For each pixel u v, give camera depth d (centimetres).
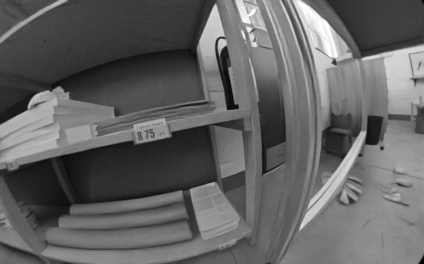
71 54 21.9
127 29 25.2
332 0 12.5
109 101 41.1
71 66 27.2
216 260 25.8
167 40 38.3
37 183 26.1
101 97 39.6
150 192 50.5
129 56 40.9
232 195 61.2
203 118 19.2
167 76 47.9
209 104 21.8
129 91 43.6
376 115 50.0
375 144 46.5
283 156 77.5
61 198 33.0
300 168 12.8
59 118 13.8
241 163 66.1
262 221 38.6
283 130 75.7
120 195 45.7
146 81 45.4
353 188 29.7
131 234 22.7
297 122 13.4
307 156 11.6
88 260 13.3
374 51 24.1
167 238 23.9
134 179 47.7
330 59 104.2
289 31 9.5
